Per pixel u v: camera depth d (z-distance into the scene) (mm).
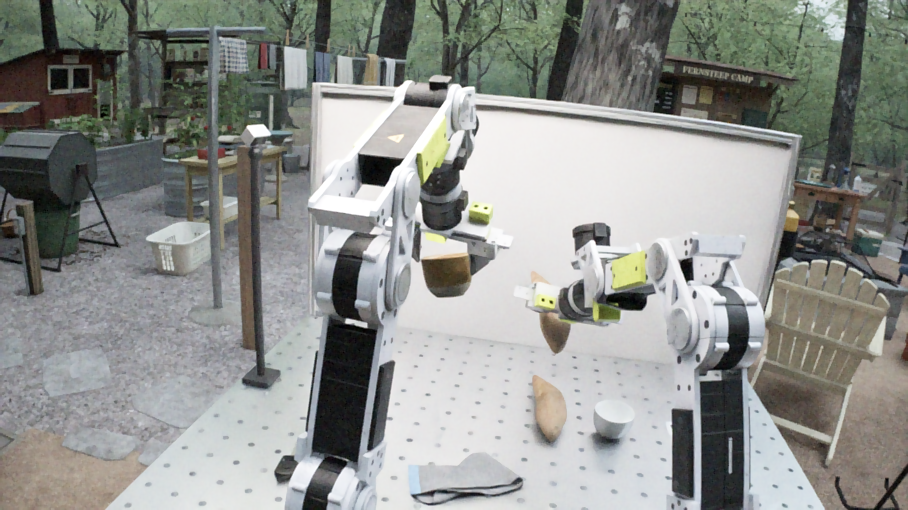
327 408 511
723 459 472
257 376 1048
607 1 1289
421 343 1284
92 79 8299
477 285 1295
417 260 844
